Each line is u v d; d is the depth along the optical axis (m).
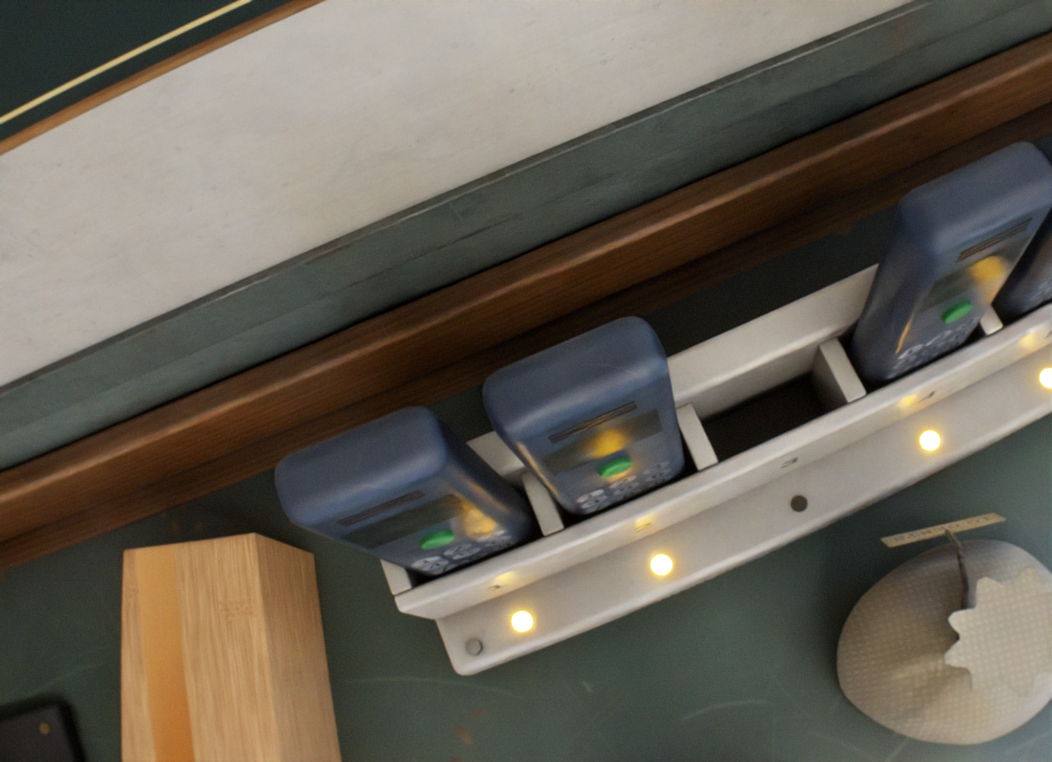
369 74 0.295
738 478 0.364
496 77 0.320
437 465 0.253
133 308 0.349
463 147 0.346
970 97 0.432
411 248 0.382
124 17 0.218
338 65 0.286
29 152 0.261
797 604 0.395
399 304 0.427
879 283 0.307
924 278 0.276
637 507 0.357
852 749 0.365
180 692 0.348
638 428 0.284
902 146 0.448
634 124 0.368
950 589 0.327
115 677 0.412
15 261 0.298
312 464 0.253
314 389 0.427
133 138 0.275
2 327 0.324
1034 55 0.434
